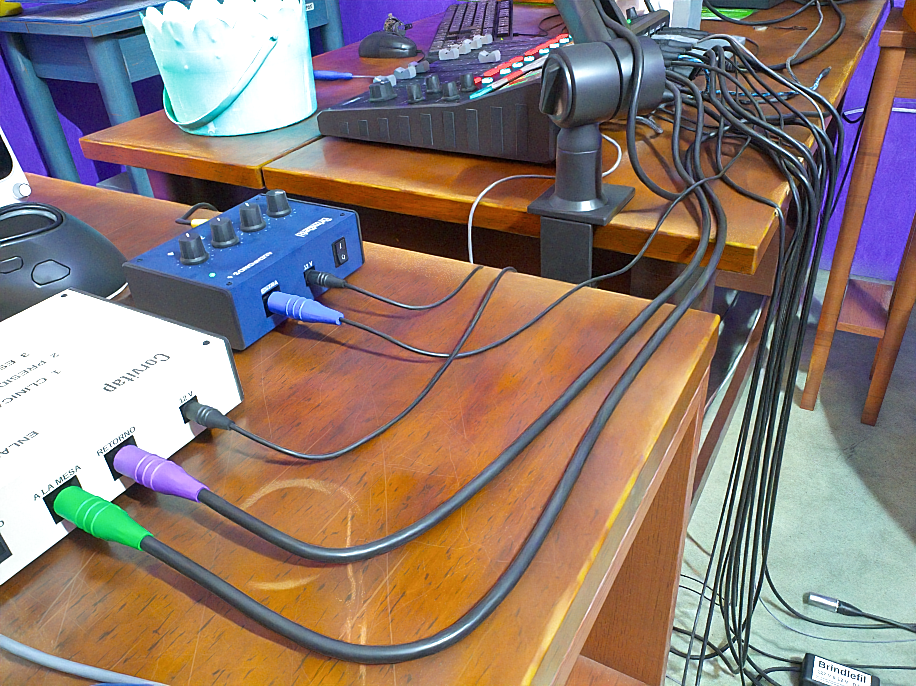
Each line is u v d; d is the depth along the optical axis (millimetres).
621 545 348
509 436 372
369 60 1129
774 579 1188
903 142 1787
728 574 938
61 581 311
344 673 267
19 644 266
